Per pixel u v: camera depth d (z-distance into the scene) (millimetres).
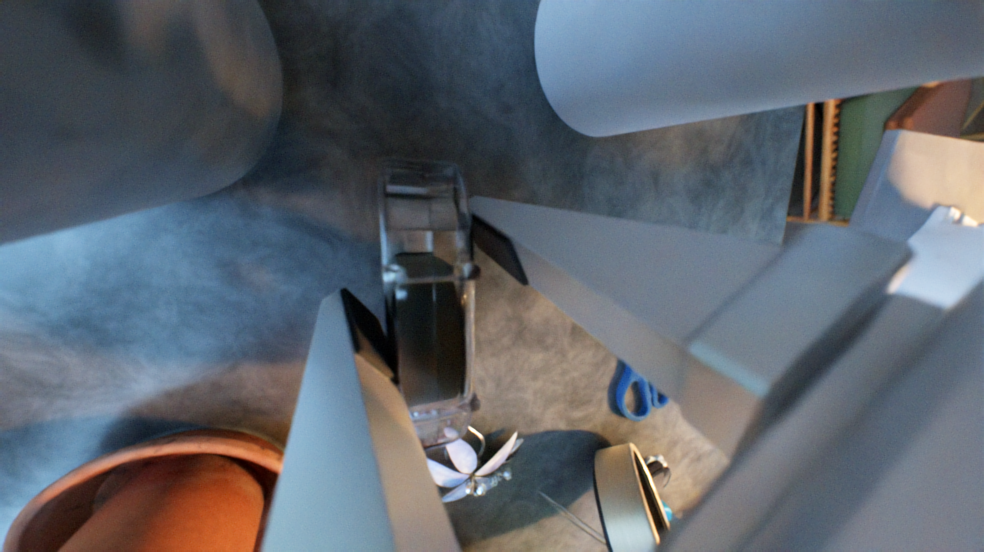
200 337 126
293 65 110
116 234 108
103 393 121
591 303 63
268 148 115
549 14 122
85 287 109
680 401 57
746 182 210
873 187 326
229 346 131
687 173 189
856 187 1293
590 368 213
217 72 63
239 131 84
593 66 109
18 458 118
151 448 114
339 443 56
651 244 61
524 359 190
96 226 106
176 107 54
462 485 186
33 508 106
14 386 111
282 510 51
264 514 157
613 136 164
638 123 123
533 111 145
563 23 114
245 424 144
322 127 119
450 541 55
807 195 1451
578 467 244
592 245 67
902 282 378
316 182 124
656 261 57
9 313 105
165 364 125
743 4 66
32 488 123
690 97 93
